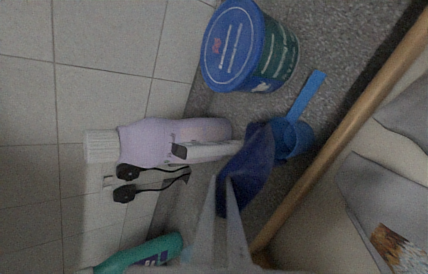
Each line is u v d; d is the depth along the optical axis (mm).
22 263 495
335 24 271
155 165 364
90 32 301
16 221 420
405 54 175
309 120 304
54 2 263
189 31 376
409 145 198
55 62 300
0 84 283
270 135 225
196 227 568
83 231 540
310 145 295
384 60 233
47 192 418
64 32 286
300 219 291
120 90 374
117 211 564
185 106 473
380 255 207
